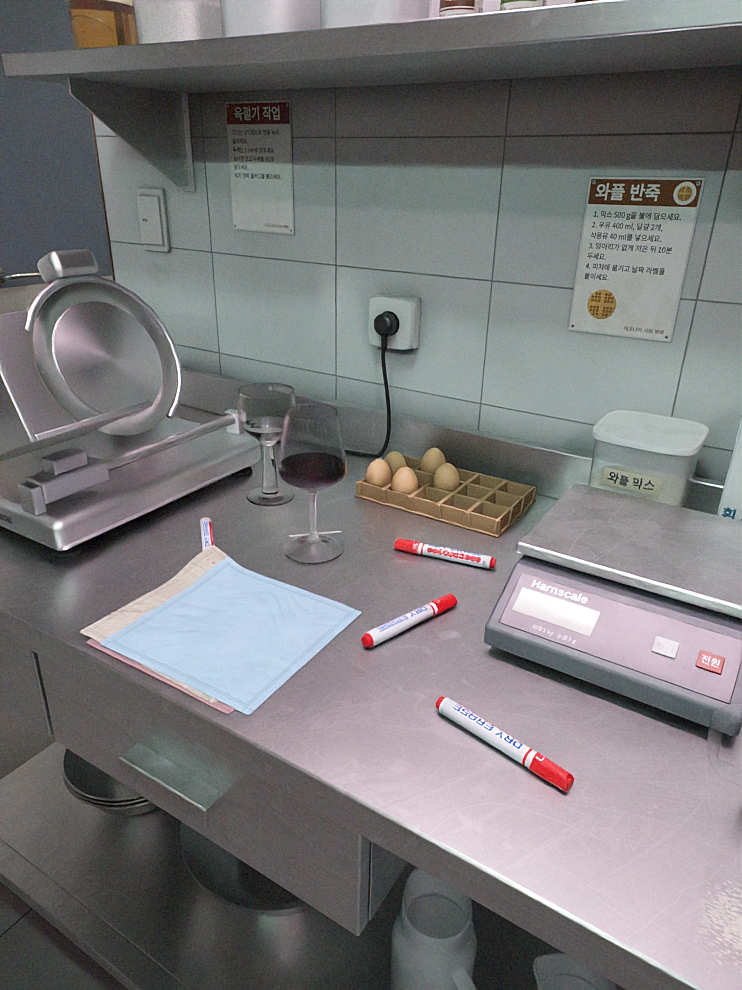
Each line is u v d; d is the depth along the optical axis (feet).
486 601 2.849
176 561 3.091
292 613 2.723
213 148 4.345
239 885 4.109
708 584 2.386
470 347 3.871
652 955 1.587
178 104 4.321
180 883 4.164
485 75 3.192
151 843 4.401
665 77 2.989
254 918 3.980
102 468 3.215
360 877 2.135
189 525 3.403
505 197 3.499
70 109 8.100
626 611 2.392
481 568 3.085
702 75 2.921
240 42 2.967
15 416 2.677
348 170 3.906
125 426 3.760
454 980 3.706
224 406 4.874
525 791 1.983
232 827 2.430
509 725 2.215
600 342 3.489
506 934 3.928
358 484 3.695
